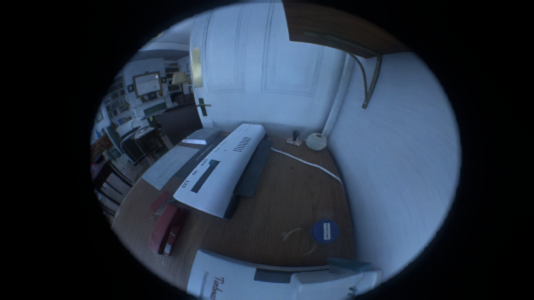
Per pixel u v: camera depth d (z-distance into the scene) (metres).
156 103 1.813
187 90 2.788
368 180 0.191
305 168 0.302
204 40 0.206
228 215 0.153
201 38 0.188
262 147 0.316
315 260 0.107
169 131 0.881
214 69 0.363
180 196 0.126
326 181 0.265
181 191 0.134
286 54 0.298
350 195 0.242
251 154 0.268
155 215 0.124
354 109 0.273
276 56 0.311
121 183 0.602
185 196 0.128
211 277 0.051
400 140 0.117
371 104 0.192
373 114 0.190
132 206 0.107
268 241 0.140
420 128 0.071
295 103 0.479
